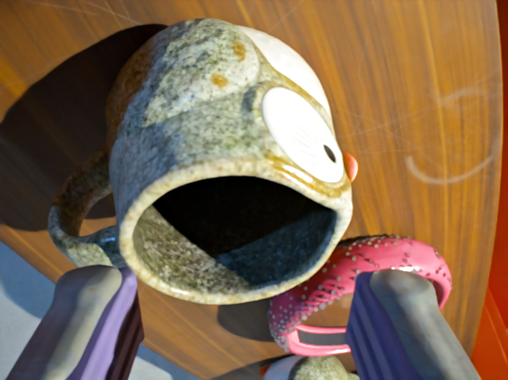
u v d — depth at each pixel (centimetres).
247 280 16.8
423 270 27.6
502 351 59.2
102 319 5.7
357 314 6.9
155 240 16.9
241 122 12.2
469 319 44.3
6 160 21.1
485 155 24.8
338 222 13.8
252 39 14.9
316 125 14.1
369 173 24.9
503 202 78.4
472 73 20.1
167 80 13.1
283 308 29.7
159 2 16.3
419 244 28.7
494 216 29.8
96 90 19.0
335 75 19.8
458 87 20.8
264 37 15.5
